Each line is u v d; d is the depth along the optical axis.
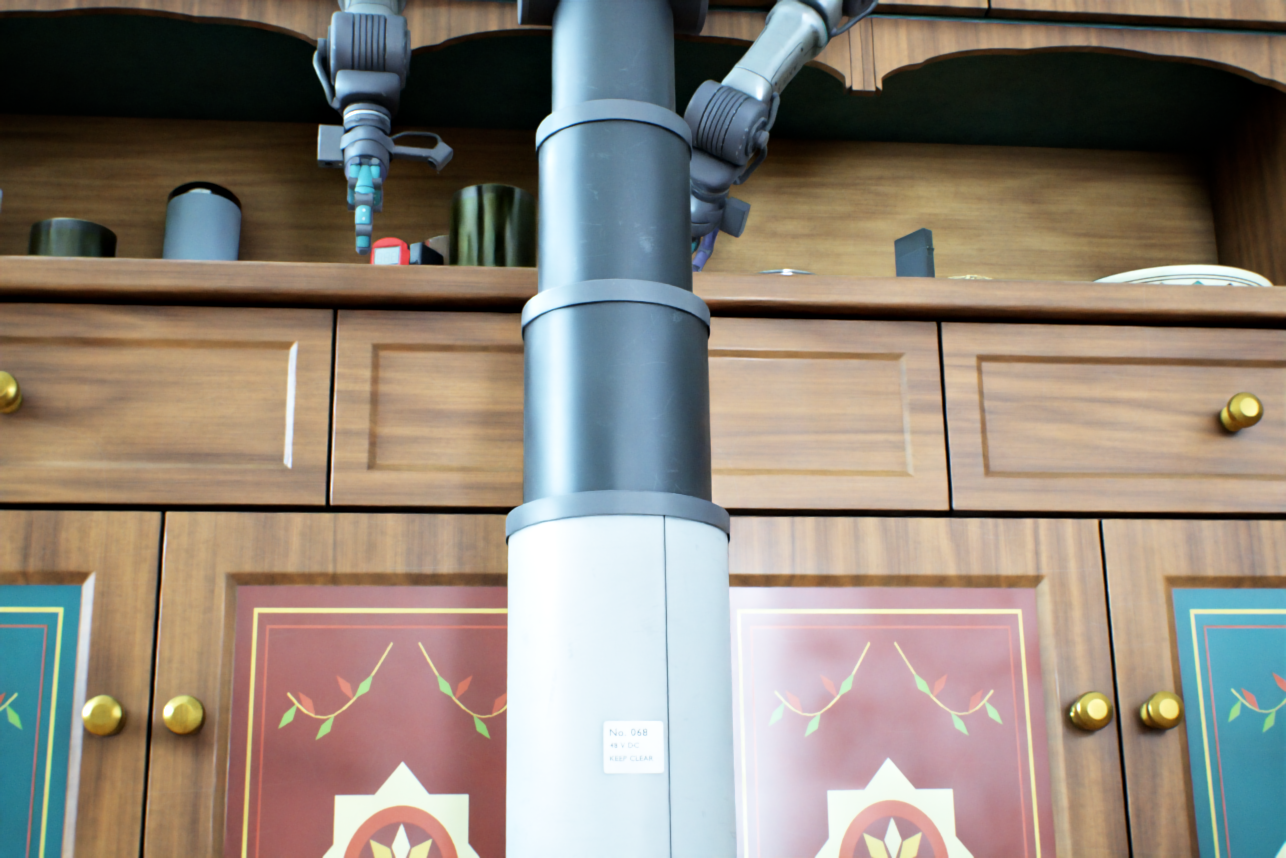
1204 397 1.489
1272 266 1.887
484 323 1.428
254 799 1.303
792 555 1.400
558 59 1.225
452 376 1.417
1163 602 1.425
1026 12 1.753
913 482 1.431
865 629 1.396
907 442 1.443
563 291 1.136
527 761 1.058
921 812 1.358
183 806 1.289
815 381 1.452
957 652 1.399
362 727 1.328
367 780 1.317
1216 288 1.491
